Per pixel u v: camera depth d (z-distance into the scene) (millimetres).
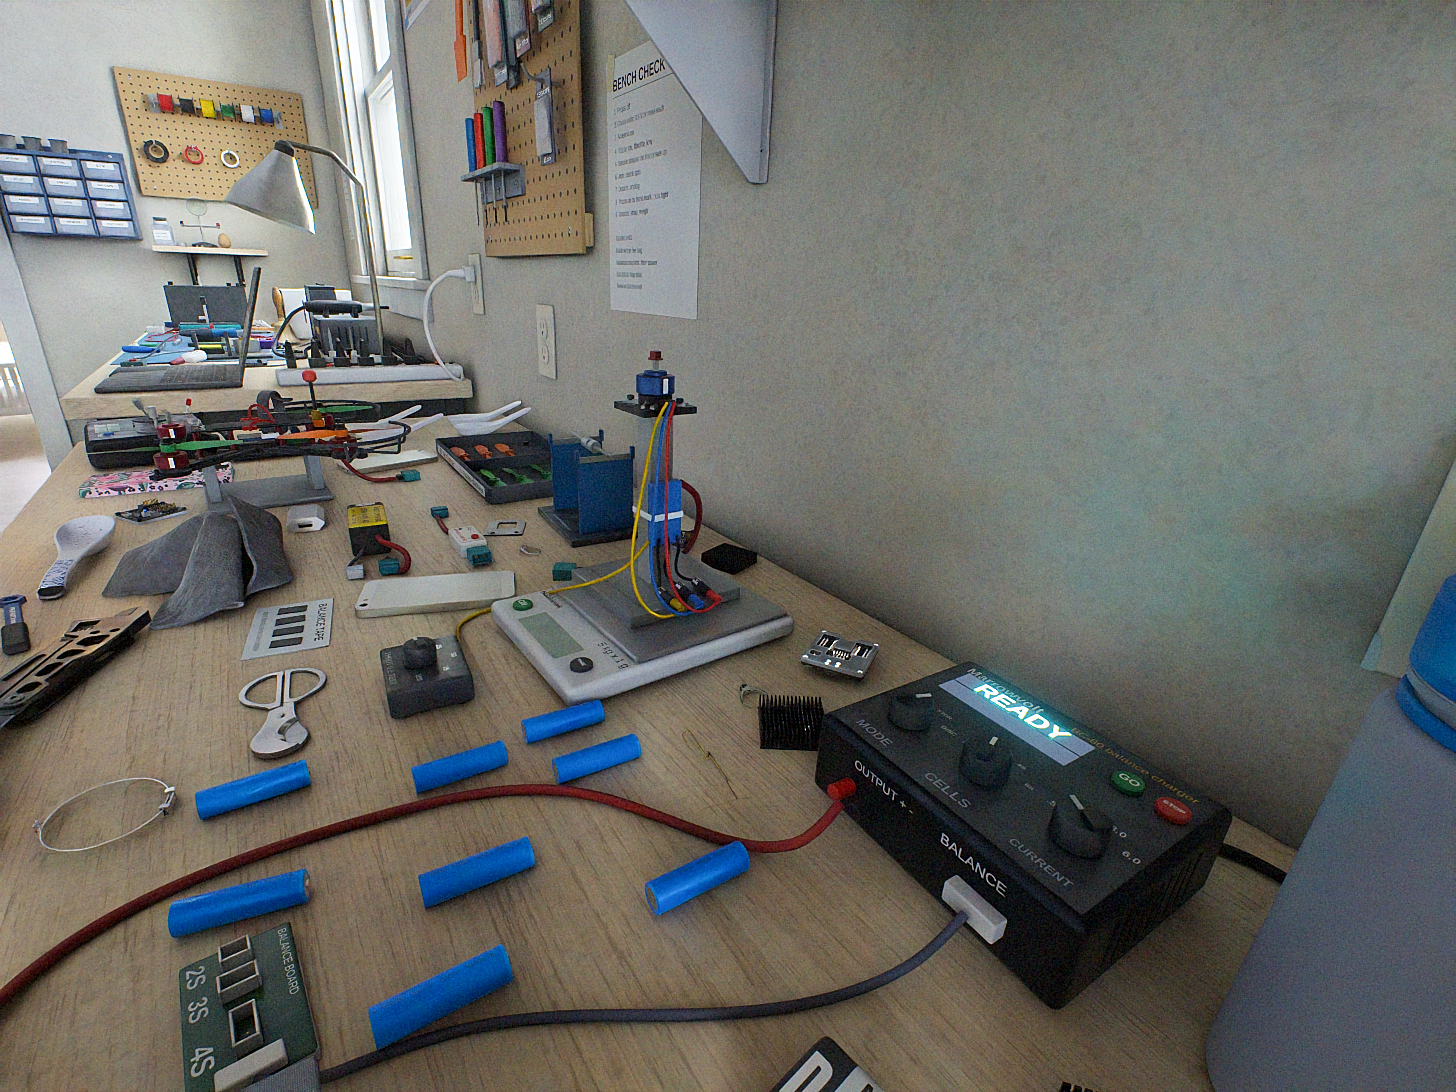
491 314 1314
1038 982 253
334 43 2148
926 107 453
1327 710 330
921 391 501
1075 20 367
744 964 271
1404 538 296
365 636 501
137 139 2307
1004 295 433
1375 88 277
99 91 2230
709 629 484
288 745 375
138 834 314
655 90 713
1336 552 317
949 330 471
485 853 300
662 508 498
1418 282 277
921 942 283
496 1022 241
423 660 422
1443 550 282
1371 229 286
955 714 351
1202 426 354
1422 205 272
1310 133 296
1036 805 289
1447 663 163
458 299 1490
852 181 518
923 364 495
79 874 294
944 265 465
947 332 473
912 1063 237
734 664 487
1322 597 324
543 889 300
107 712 401
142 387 1181
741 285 654
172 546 553
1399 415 290
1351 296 296
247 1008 233
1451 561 281
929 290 479
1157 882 259
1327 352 306
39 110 2166
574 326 998
